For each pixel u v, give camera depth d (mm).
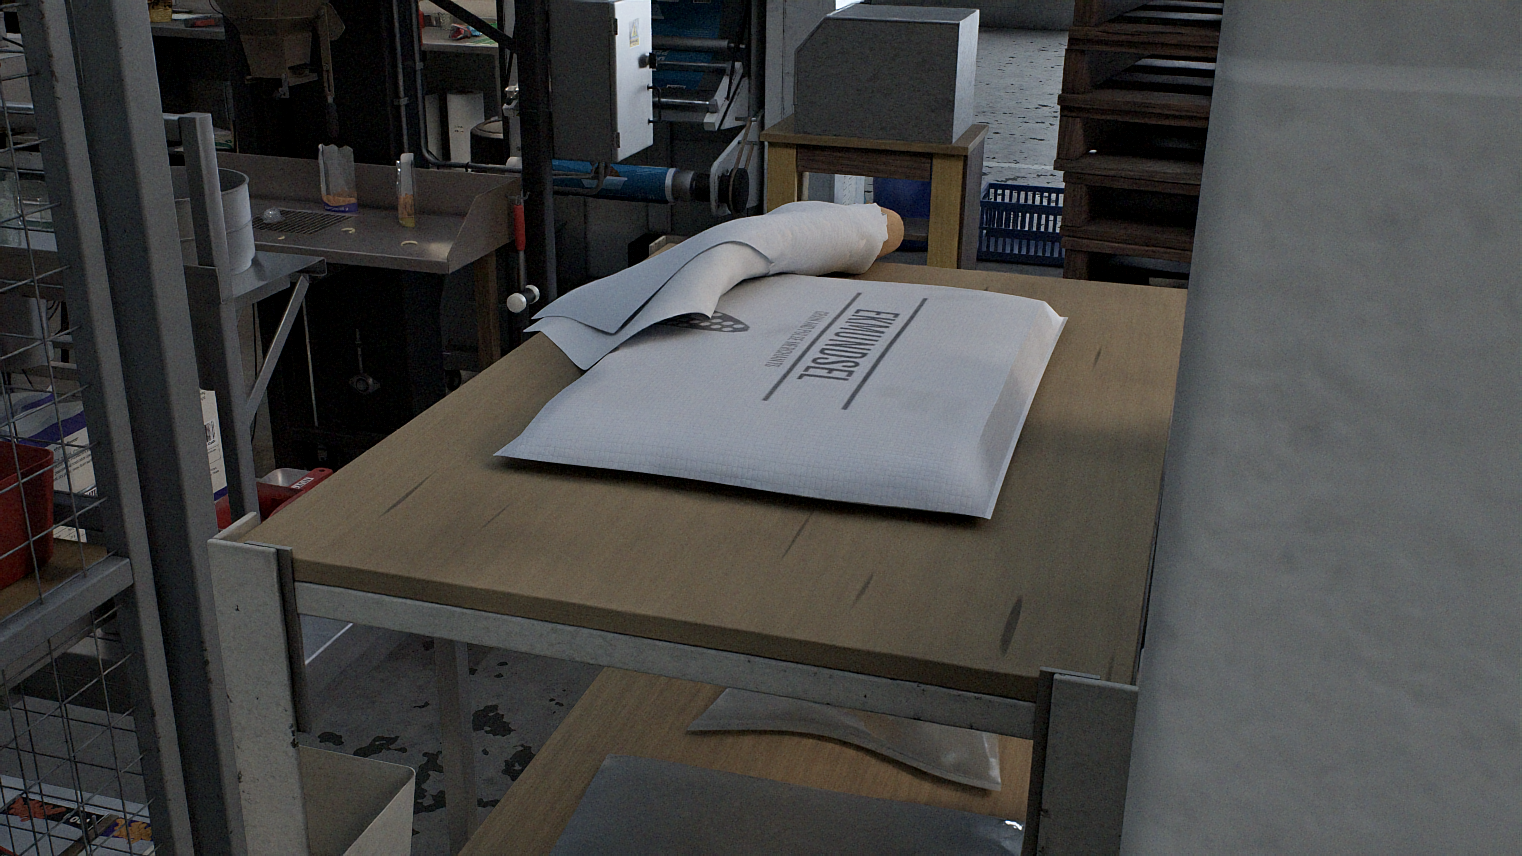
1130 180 3510
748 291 1019
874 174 3573
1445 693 124
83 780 3099
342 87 4121
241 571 712
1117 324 1060
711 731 1146
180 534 1629
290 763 746
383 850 2340
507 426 866
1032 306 1003
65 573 1595
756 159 5131
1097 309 1093
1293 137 112
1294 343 118
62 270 1435
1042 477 805
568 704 3382
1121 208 3823
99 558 1628
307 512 754
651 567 702
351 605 706
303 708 736
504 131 5682
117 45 1437
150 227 1507
